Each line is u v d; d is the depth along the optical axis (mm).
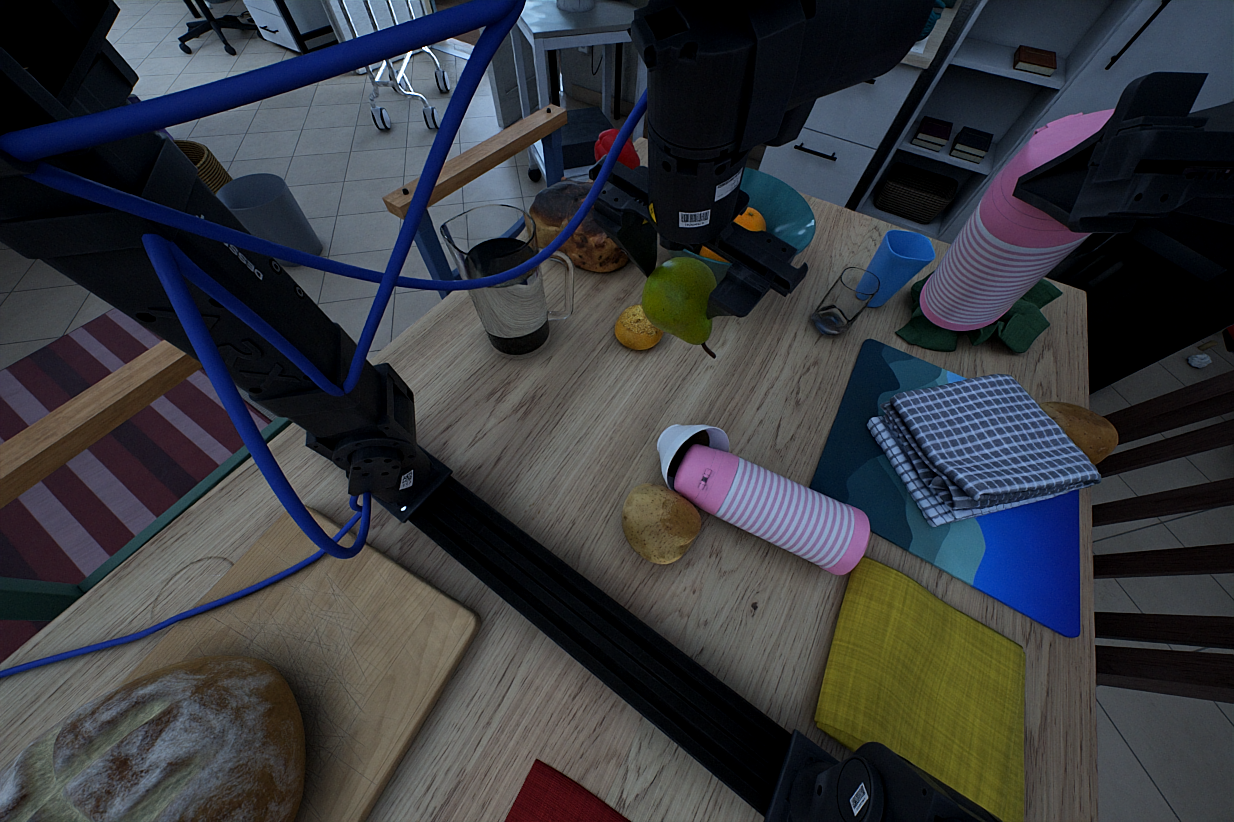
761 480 388
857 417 510
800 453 485
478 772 325
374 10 2570
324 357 233
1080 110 1341
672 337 575
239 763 256
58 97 118
